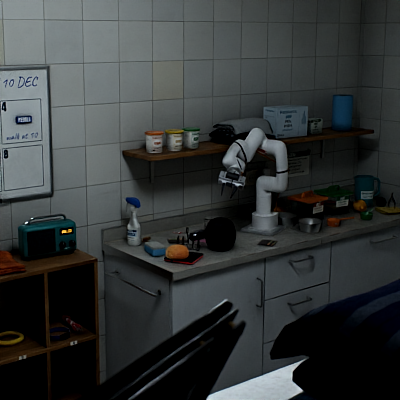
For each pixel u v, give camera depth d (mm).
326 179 4677
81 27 3473
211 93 4007
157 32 3734
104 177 3679
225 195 4183
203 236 3561
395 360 613
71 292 3539
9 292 3452
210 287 3432
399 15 4453
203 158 4044
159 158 3552
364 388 661
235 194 4228
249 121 3920
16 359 3163
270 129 3983
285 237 3815
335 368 651
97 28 3525
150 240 3762
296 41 4330
